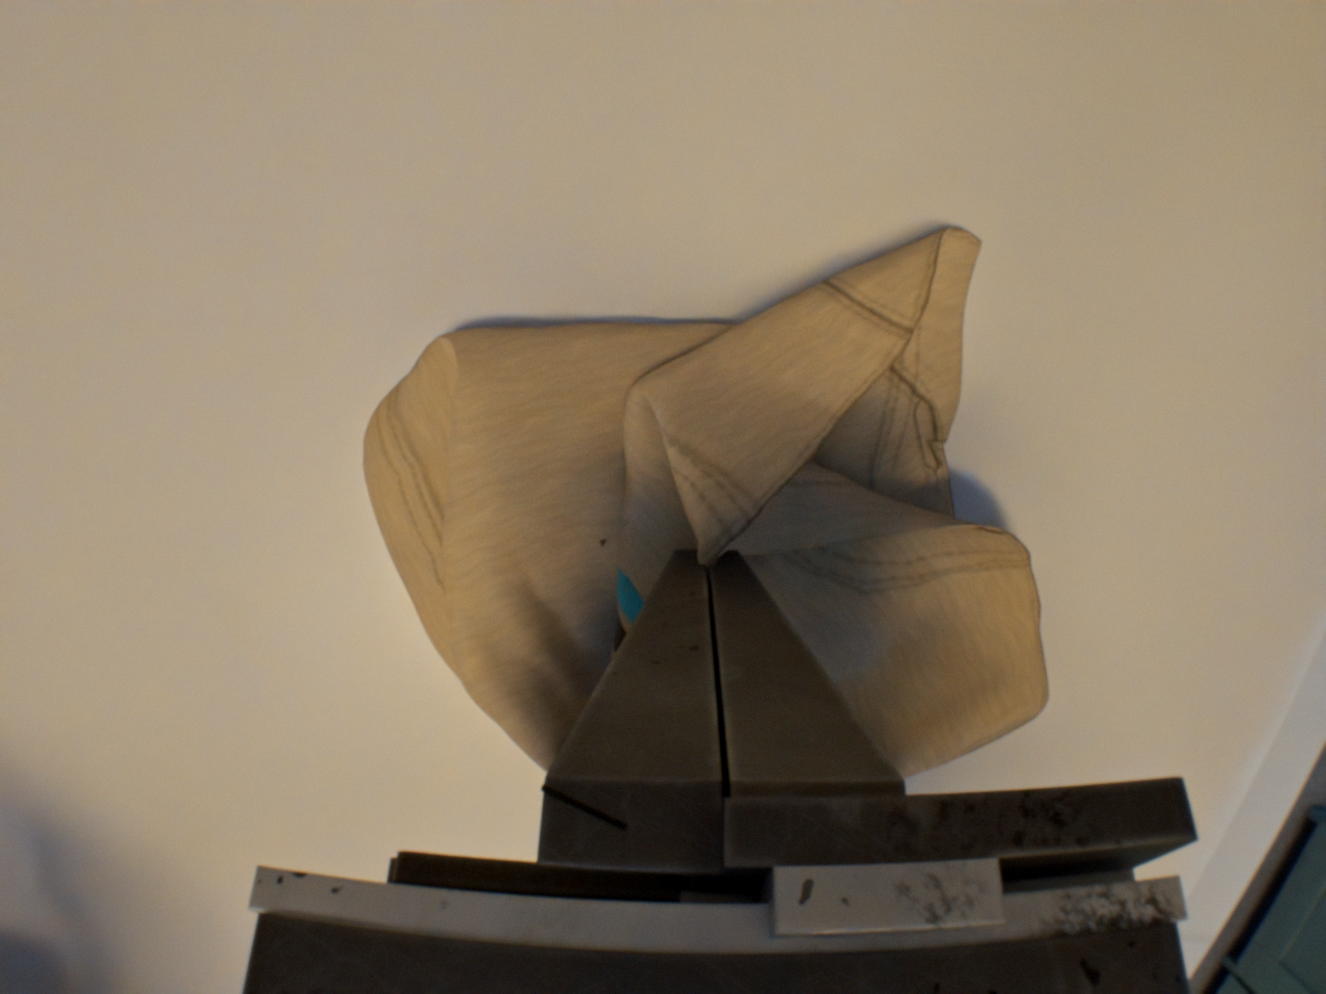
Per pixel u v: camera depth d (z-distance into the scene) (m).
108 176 0.203
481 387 0.185
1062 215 0.215
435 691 0.223
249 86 0.203
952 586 0.214
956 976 0.067
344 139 0.206
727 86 0.208
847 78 0.209
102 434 0.211
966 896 0.068
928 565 0.211
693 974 0.068
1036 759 0.233
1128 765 0.235
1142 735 0.234
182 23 0.199
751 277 0.214
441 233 0.210
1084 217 0.215
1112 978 0.065
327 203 0.207
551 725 0.190
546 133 0.208
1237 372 0.222
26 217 0.203
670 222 0.212
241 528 0.216
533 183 0.209
